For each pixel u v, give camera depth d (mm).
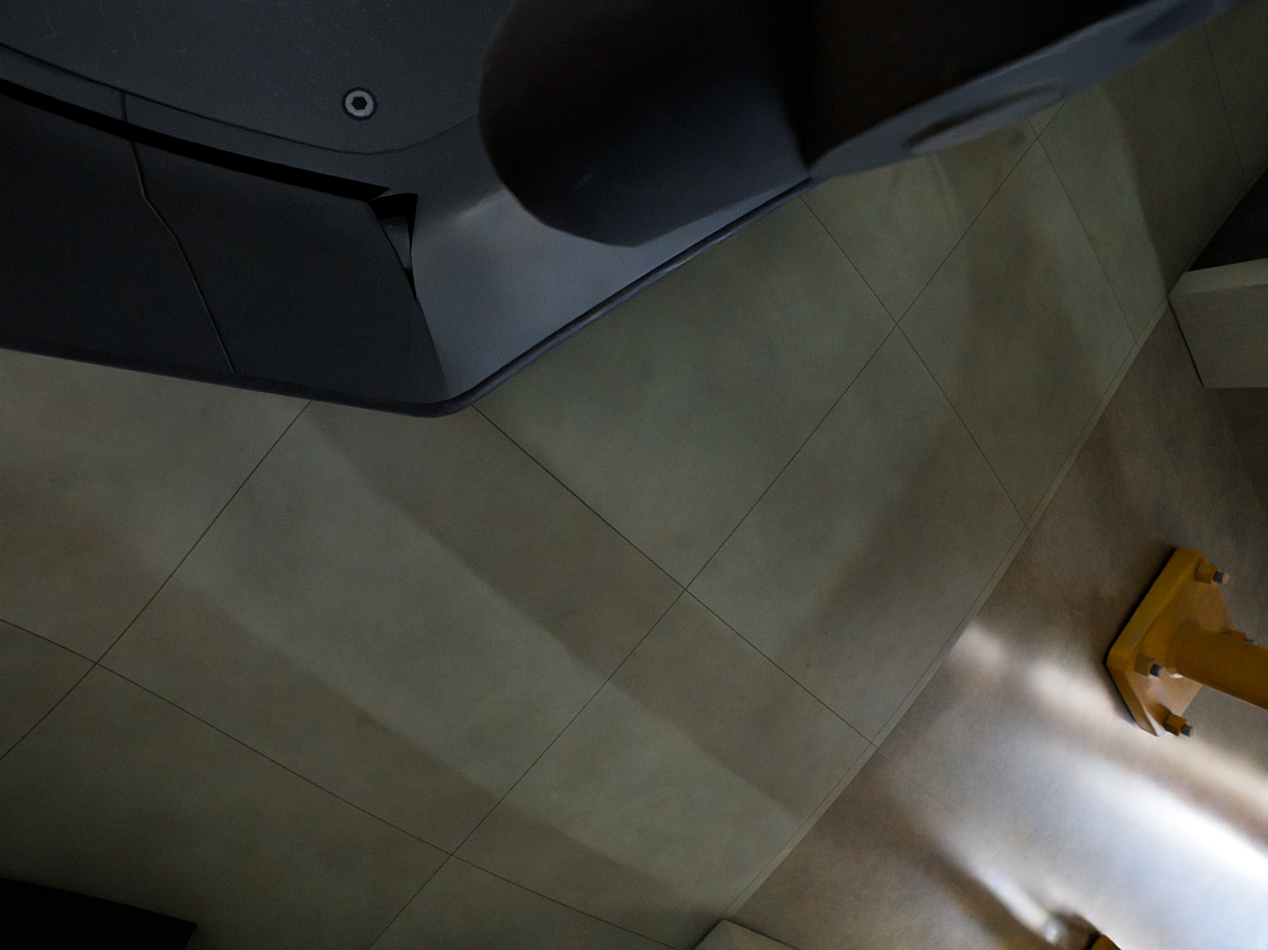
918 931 671
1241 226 638
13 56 103
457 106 130
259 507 351
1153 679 712
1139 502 685
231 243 132
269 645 365
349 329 165
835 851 583
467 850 437
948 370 526
